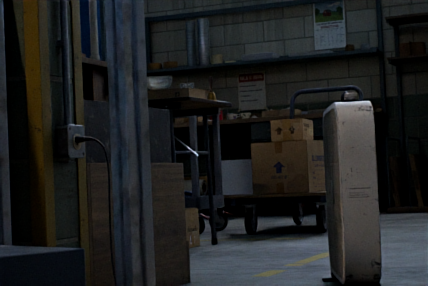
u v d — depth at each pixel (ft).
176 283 10.239
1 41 5.318
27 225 7.725
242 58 29.305
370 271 8.742
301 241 16.414
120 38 4.321
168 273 10.065
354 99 9.077
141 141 4.346
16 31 7.797
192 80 30.979
